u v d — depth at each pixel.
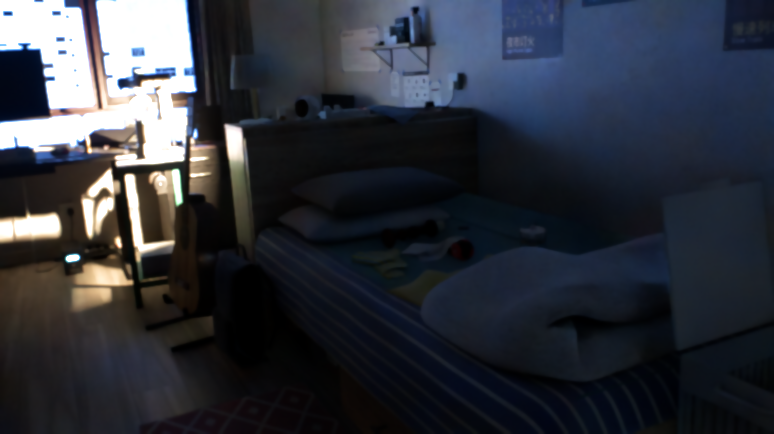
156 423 2.352
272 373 2.704
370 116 3.267
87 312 3.510
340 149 3.159
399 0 4.034
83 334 3.213
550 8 2.894
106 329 3.262
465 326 1.614
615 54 2.612
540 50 2.989
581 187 2.884
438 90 3.788
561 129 2.943
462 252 2.391
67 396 2.597
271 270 2.833
